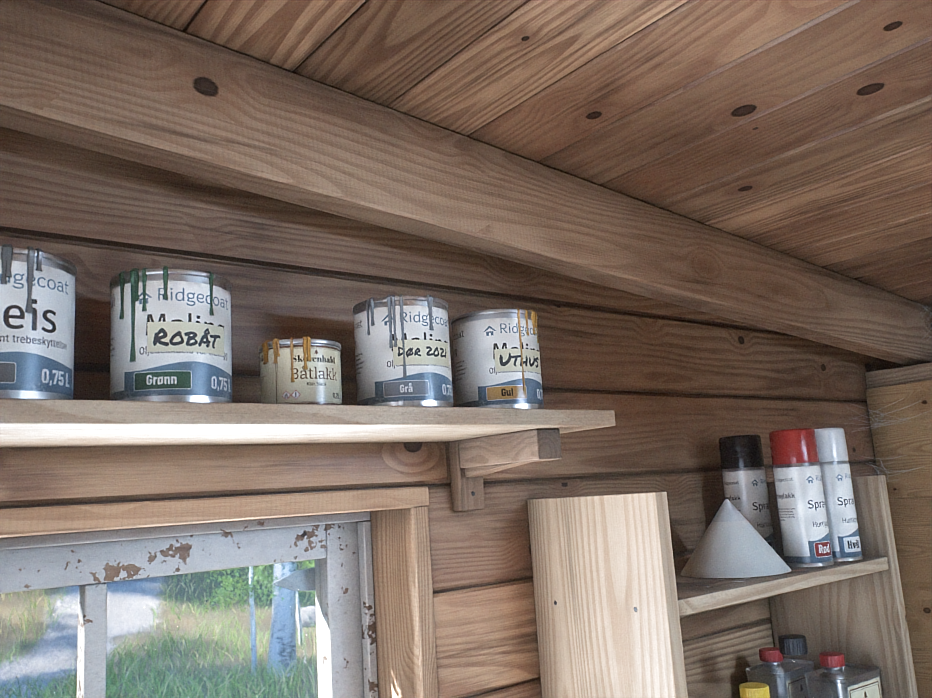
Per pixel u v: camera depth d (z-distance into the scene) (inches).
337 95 34.36
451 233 37.61
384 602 39.47
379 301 32.95
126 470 30.86
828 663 46.76
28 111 26.75
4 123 27.52
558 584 40.63
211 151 30.37
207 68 30.87
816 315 55.85
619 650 37.38
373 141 35.10
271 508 33.86
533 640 41.48
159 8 29.30
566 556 40.31
